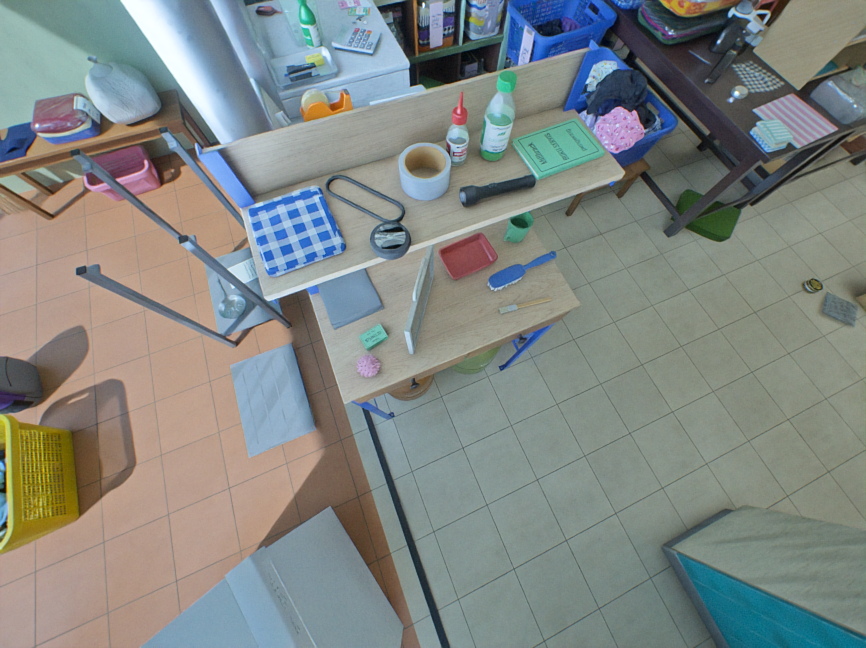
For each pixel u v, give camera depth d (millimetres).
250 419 1739
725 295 2106
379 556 1558
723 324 2033
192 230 2186
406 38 2193
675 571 1530
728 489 1698
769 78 1777
